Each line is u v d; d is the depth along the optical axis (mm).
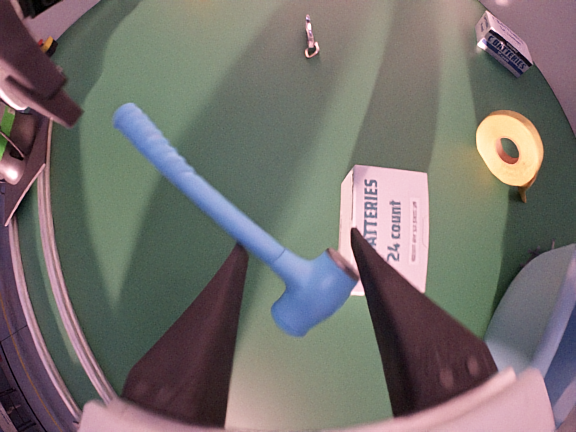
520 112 220
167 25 265
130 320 208
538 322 94
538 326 92
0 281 982
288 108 229
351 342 197
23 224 235
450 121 221
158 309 208
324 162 220
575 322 114
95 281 215
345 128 224
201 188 116
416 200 156
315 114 227
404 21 246
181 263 214
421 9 252
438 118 222
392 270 85
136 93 246
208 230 217
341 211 206
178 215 220
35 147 224
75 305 212
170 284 211
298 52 240
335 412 186
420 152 218
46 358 186
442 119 222
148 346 203
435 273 201
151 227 220
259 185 220
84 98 256
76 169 237
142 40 264
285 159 222
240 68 240
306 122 226
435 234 206
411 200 156
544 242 193
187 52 250
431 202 211
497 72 231
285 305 119
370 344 196
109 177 231
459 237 204
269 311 205
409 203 156
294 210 216
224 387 66
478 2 265
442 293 198
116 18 291
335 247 210
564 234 190
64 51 301
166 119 236
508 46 189
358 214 157
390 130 222
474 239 203
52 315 211
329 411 186
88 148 240
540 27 151
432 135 220
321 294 110
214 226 217
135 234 220
